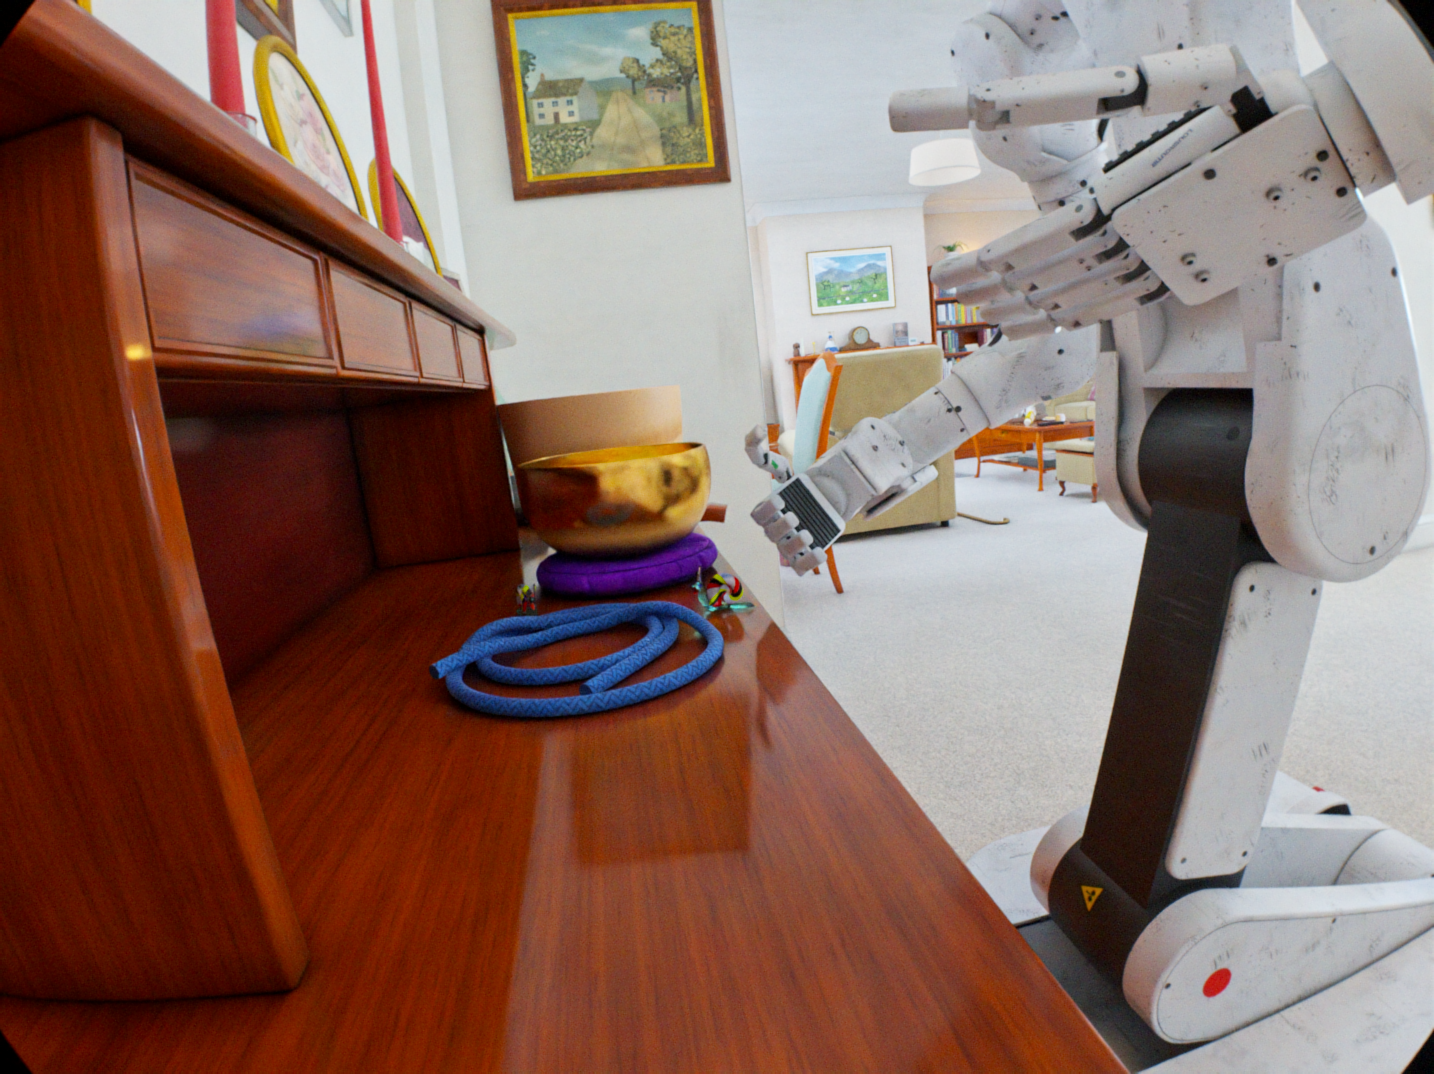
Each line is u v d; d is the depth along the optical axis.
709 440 2.319
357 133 1.318
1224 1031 0.564
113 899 0.231
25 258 0.192
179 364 0.246
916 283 6.836
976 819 1.546
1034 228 0.312
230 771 0.234
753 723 0.431
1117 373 0.618
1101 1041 0.197
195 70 0.705
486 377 0.981
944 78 3.860
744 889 0.288
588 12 2.016
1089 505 4.490
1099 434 0.648
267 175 0.287
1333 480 0.460
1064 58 0.662
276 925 0.244
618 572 0.726
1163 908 0.570
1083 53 0.667
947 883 0.277
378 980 0.253
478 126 2.049
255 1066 0.214
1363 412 0.455
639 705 0.473
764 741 0.408
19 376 0.197
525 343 2.182
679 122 2.118
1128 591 2.851
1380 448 0.463
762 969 0.245
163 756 0.225
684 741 0.418
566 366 2.212
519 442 0.959
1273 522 0.477
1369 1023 0.521
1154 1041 0.731
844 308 6.759
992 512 4.604
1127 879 0.604
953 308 7.031
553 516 0.724
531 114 2.053
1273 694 0.550
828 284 6.696
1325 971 0.577
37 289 0.194
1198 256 0.292
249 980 0.244
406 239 0.963
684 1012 0.230
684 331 2.246
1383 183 0.234
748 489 2.367
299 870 0.325
